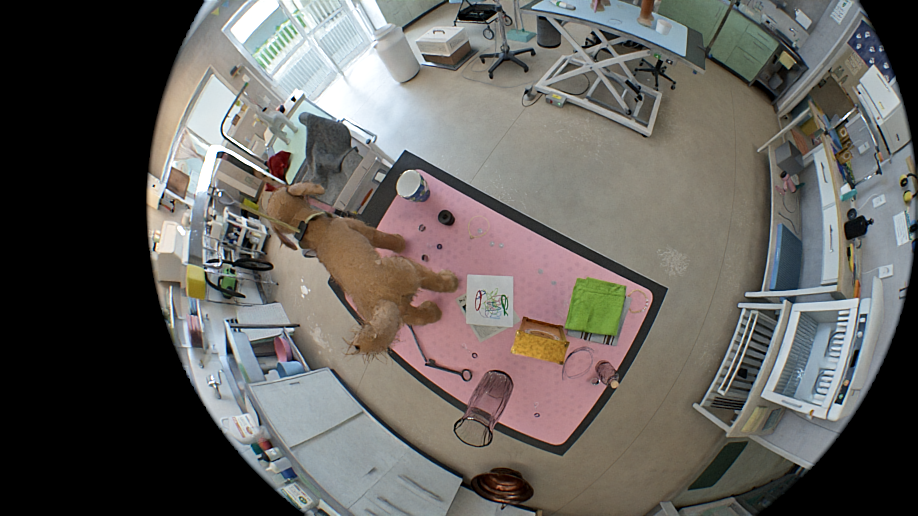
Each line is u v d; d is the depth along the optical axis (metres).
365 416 0.740
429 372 0.414
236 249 0.823
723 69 1.792
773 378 0.400
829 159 0.473
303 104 0.782
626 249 1.191
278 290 1.142
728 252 1.119
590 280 0.477
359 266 0.279
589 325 0.434
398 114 1.669
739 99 1.607
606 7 0.950
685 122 1.485
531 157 1.422
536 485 0.646
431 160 1.465
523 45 1.895
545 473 0.695
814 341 0.369
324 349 0.992
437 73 1.826
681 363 0.918
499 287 0.484
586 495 0.568
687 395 0.825
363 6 1.750
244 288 0.856
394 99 1.754
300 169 0.597
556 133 1.478
